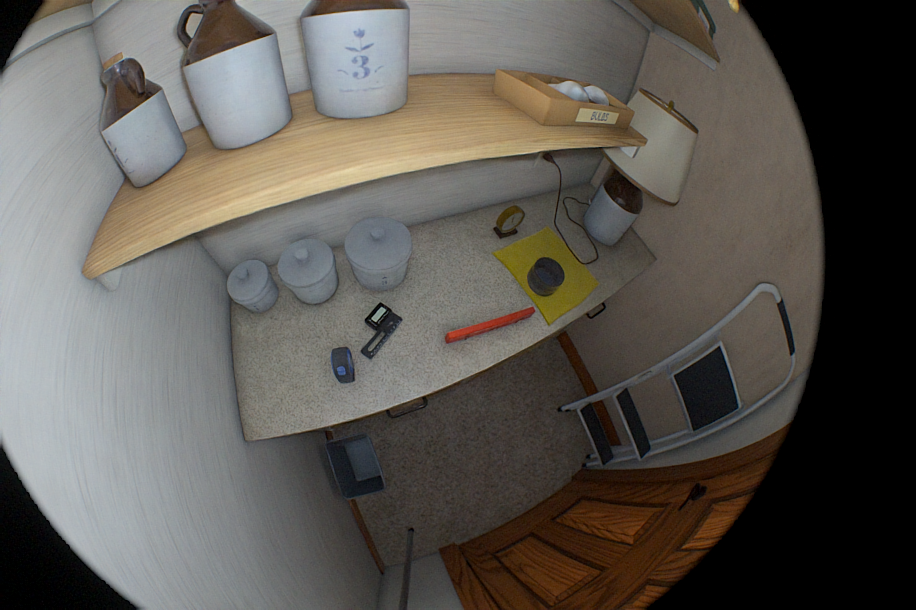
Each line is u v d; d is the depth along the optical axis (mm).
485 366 541
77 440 80
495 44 411
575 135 302
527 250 729
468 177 710
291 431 459
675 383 526
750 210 247
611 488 574
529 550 488
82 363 138
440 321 610
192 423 307
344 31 210
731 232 345
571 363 1311
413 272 692
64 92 99
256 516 309
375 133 278
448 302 639
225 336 556
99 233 207
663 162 406
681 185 416
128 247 191
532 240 751
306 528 440
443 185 704
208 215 213
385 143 264
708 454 233
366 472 1037
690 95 347
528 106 317
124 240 195
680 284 600
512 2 331
